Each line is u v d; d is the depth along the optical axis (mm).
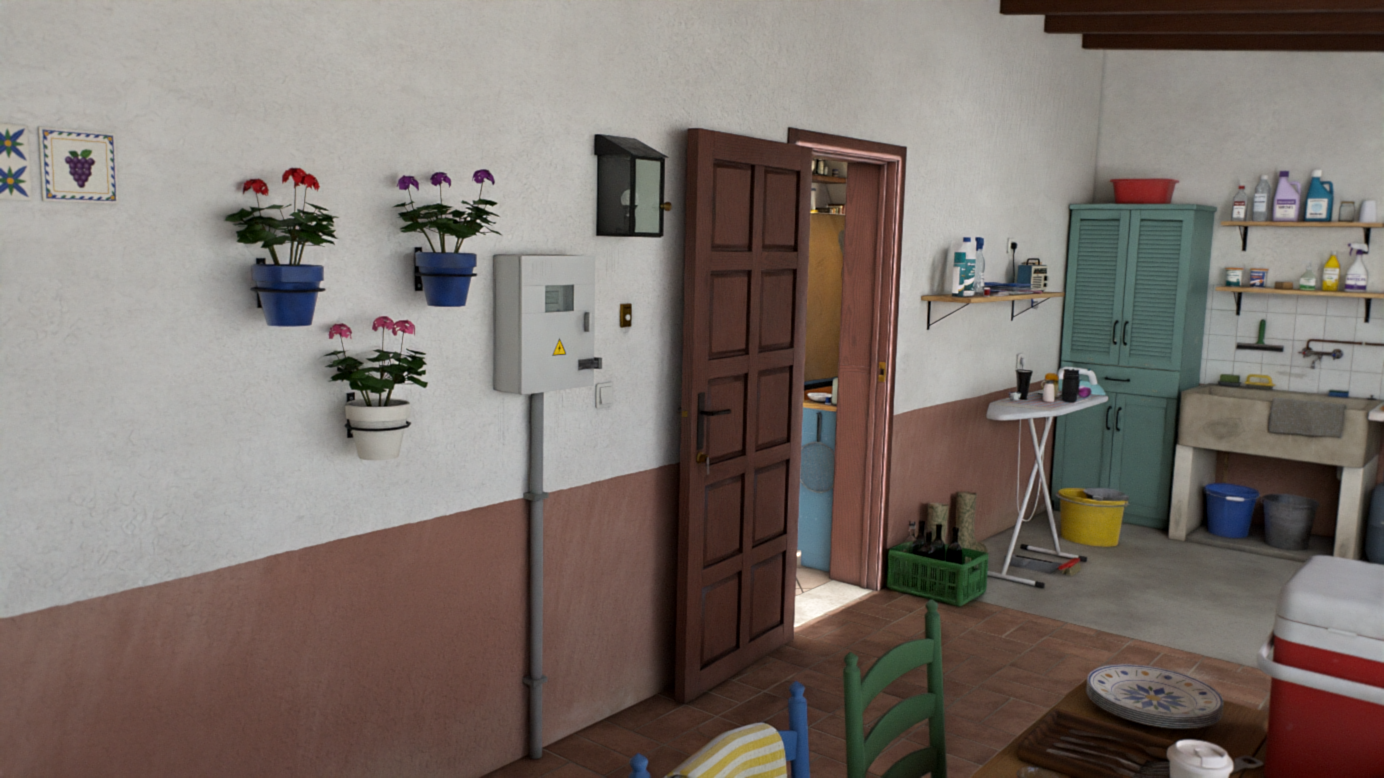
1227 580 5509
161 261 2422
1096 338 6578
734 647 4163
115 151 2314
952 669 4278
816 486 5479
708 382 3820
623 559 3753
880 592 5190
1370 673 1754
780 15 4125
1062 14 5451
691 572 3822
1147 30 5709
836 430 5272
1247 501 6137
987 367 5949
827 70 4414
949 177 5355
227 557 2619
